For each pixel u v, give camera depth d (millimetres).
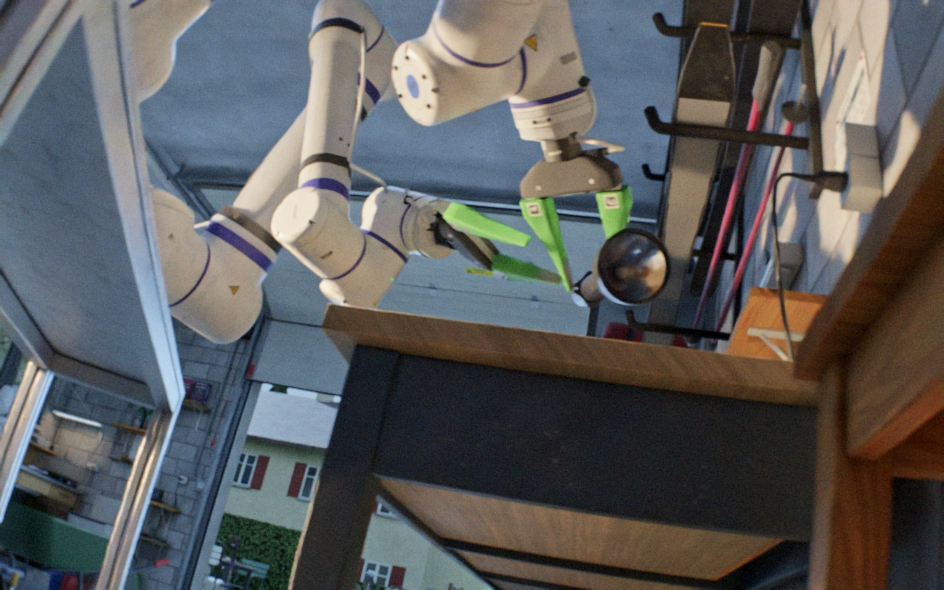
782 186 1582
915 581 604
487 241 1165
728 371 672
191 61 3890
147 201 680
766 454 666
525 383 737
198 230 5613
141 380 1336
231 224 1403
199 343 6313
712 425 688
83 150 525
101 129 493
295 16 3441
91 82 444
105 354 1226
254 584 9841
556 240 1004
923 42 739
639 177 4040
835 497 411
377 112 4006
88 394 6238
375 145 4290
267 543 10092
